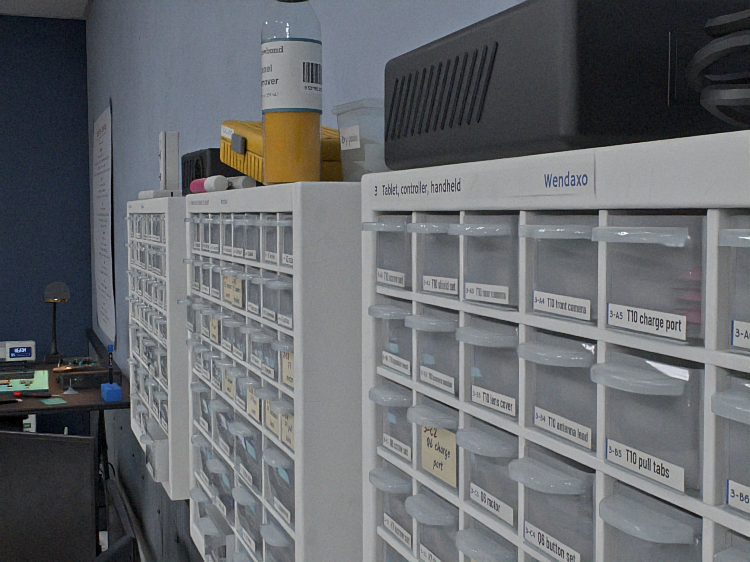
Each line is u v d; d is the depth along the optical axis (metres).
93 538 2.349
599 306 0.357
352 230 0.732
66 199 5.082
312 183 0.721
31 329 5.066
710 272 0.300
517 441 0.475
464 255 0.464
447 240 0.522
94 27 4.567
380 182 0.555
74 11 4.886
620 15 0.388
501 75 0.436
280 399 0.786
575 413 0.416
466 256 0.463
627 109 0.391
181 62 2.287
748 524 0.287
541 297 0.399
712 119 0.402
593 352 0.417
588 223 0.413
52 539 2.386
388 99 0.574
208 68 1.978
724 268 0.298
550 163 0.380
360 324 0.738
